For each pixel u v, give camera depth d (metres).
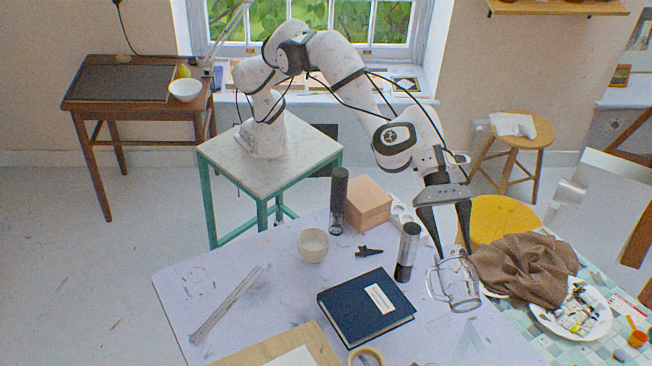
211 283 1.669
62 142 3.050
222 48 3.143
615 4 2.504
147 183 3.067
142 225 2.834
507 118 2.787
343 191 1.696
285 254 1.763
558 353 1.583
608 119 3.091
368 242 1.813
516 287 1.712
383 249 1.793
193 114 2.415
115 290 2.534
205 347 1.511
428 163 1.358
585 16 2.677
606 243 2.546
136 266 2.639
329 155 2.109
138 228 2.818
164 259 2.676
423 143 1.378
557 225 2.631
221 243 2.501
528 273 1.776
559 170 3.278
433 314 1.616
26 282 2.550
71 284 2.550
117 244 2.736
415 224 1.574
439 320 1.601
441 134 1.393
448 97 2.953
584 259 1.847
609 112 3.060
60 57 2.710
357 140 3.106
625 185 2.340
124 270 2.619
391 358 1.506
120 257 2.676
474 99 2.968
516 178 3.211
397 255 1.649
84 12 2.564
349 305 1.581
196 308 1.602
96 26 2.611
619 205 2.406
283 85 2.962
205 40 3.106
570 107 3.029
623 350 1.600
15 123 2.955
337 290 1.618
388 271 1.727
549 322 1.635
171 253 2.705
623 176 2.323
